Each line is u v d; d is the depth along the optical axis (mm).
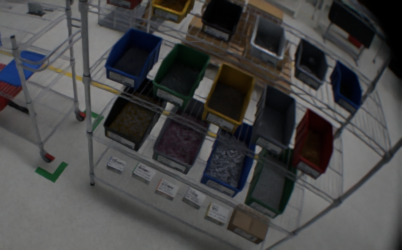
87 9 843
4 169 1970
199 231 1602
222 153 1319
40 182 1917
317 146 903
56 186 1901
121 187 1730
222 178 1248
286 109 979
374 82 694
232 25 750
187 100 983
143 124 1418
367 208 1715
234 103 1012
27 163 1996
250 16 2317
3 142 2094
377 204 1723
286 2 3471
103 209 1815
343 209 1737
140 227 1749
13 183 1911
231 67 998
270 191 1203
